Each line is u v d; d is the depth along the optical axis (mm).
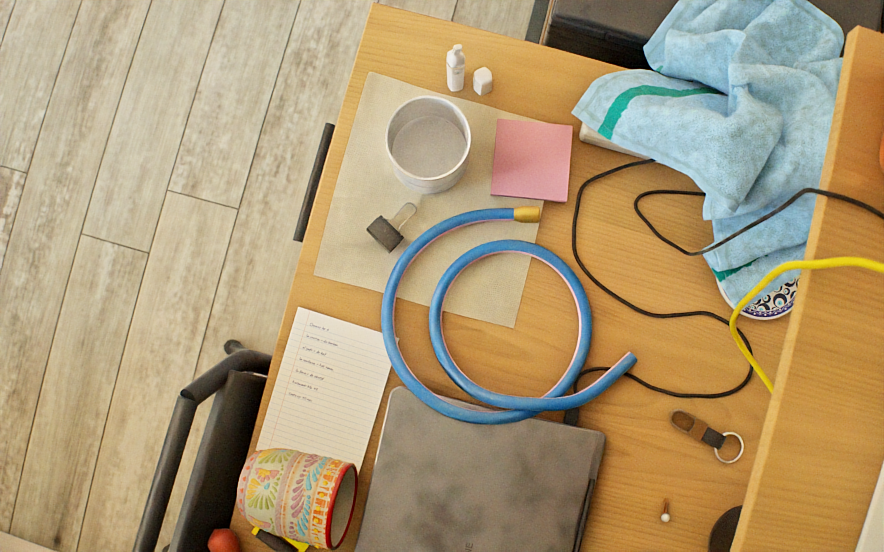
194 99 1906
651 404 1132
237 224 1889
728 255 1110
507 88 1157
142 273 1882
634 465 1127
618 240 1145
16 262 1883
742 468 1126
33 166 1896
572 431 1107
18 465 1855
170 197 1893
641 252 1144
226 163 1897
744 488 1125
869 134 718
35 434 1859
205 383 1079
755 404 1132
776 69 1072
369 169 1149
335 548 1064
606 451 1128
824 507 699
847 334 708
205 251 1885
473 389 1103
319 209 1146
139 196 1892
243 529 1120
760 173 1062
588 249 1144
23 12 1919
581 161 1151
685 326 1138
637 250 1144
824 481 700
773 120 1040
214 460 1105
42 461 1855
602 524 1122
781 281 1120
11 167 1896
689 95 1134
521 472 1103
